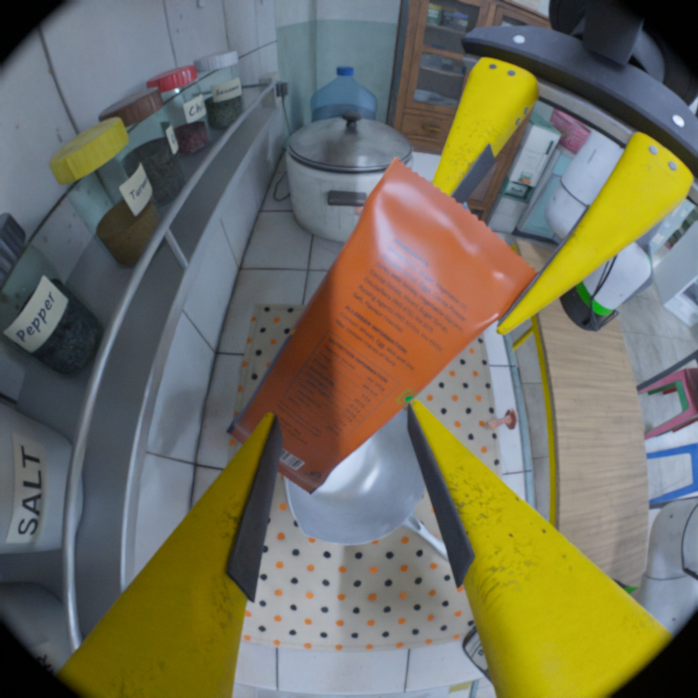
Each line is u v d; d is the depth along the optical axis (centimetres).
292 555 35.5
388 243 10.9
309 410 14.5
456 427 45.4
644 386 107.7
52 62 7.3
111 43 11.6
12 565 6.6
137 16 12.1
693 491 65.5
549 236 180.7
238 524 6.2
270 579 33.5
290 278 58.6
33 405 12.0
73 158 8.9
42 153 10.9
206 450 42.3
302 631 29.6
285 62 69.2
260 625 29.6
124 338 14.5
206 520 6.0
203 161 17.0
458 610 31.1
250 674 24.7
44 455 8.3
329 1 90.4
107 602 7.7
